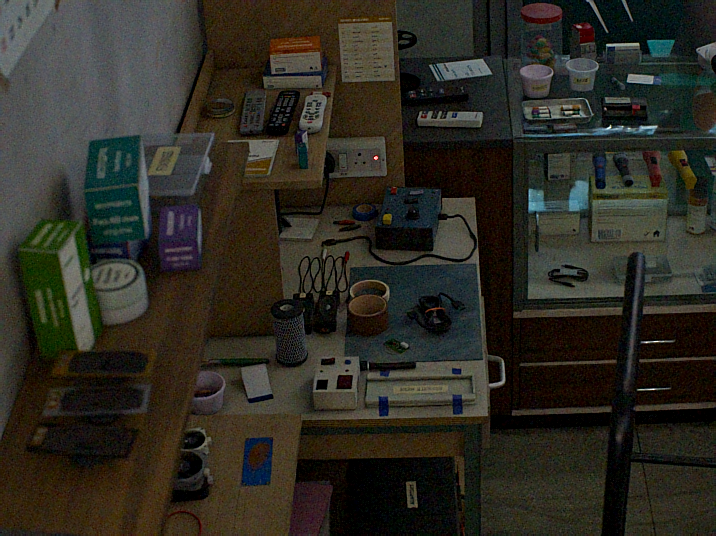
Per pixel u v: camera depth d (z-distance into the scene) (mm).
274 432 2469
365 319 2786
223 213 2022
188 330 1770
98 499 1497
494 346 3588
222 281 2767
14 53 1684
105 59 2168
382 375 2668
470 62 3637
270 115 2875
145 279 1880
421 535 2891
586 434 3738
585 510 3477
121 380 1670
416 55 4874
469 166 3309
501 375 2797
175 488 2312
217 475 2375
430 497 2993
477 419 2573
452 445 2666
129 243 1869
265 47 3064
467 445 2623
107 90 2180
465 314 2853
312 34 3043
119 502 1491
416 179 3334
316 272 3028
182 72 2826
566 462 3644
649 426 3746
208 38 3057
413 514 2946
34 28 1771
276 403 2639
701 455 3624
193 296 1837
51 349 1720
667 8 4769
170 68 2700
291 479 2356
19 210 1705
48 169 1840
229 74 3069
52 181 1858
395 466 3089
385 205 3139
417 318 2815
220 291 2780
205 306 1815
